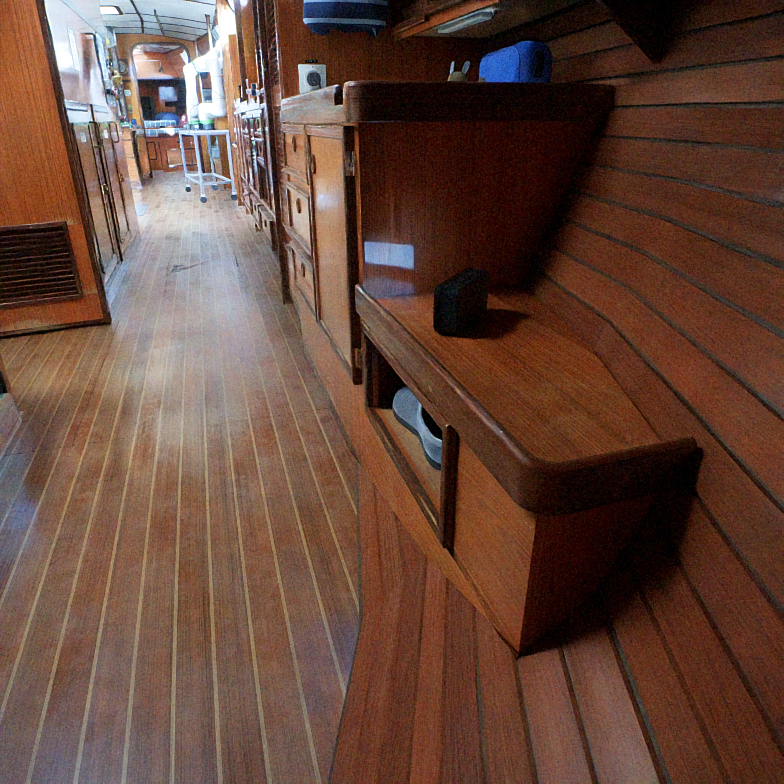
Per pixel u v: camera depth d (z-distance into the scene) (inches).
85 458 56.74
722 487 20.11
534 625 24.32
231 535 46.10
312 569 42.56
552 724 21.47
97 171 105.69
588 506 21.25
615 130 40.01
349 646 36.25
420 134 39.30
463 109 38.76
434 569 35.21
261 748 30.22
